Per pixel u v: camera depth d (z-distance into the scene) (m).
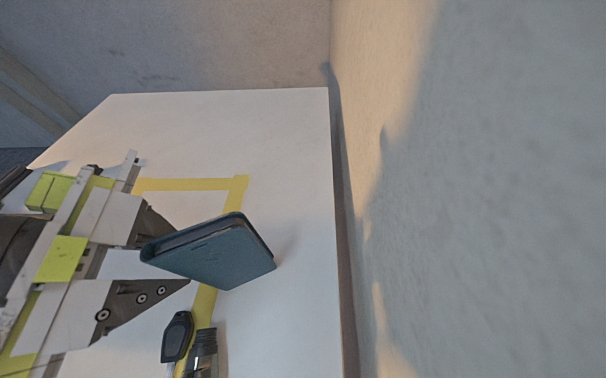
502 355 0.065
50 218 0.337
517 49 0.059
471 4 0.077
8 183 0.409
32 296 0.123
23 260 0.115
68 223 0.142
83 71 1.374
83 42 1.231
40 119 1.496
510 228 0.062
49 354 0.117
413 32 0.124
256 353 0.241
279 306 0.269
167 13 1.109
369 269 0.247
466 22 0.079
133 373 0.235
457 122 0.085
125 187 0.176
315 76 1.379
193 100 0.593
